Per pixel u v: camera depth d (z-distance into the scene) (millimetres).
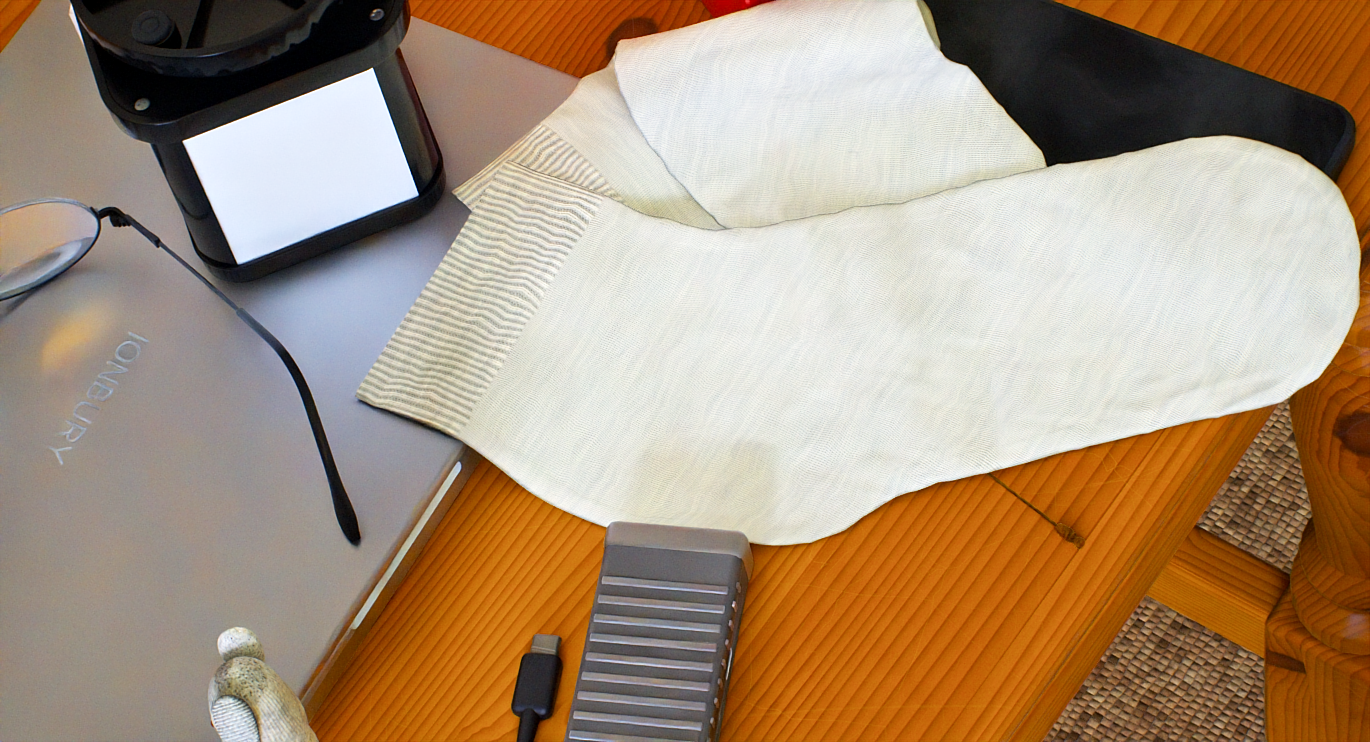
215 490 974
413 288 1003
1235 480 1809
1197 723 1735
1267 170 988
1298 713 1545
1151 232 984
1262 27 1034
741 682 937
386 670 956
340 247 1015
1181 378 967
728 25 1007
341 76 944
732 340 988
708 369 986
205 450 982
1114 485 954
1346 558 1422
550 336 987
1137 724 1739
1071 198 993
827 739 924
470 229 1007
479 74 1043
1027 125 1014
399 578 965
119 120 940
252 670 833
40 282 1022
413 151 994
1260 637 1557
